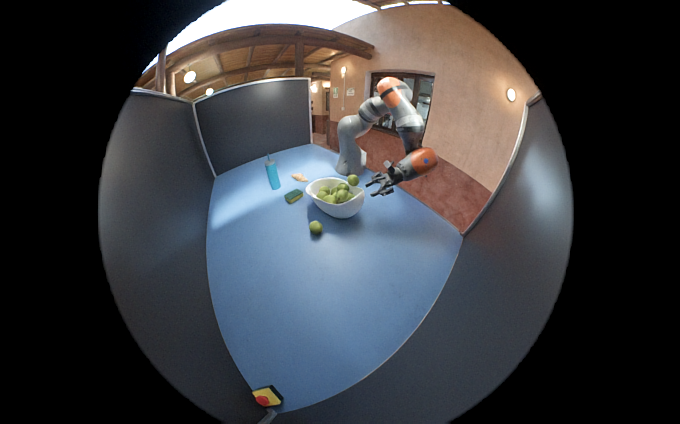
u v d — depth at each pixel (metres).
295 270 0.495
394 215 0.725
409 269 0.496
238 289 0.404
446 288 0.377
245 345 0.249
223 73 1.049
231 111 0.817
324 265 0.518
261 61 1.371
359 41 0.996
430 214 0.738
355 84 2.058
